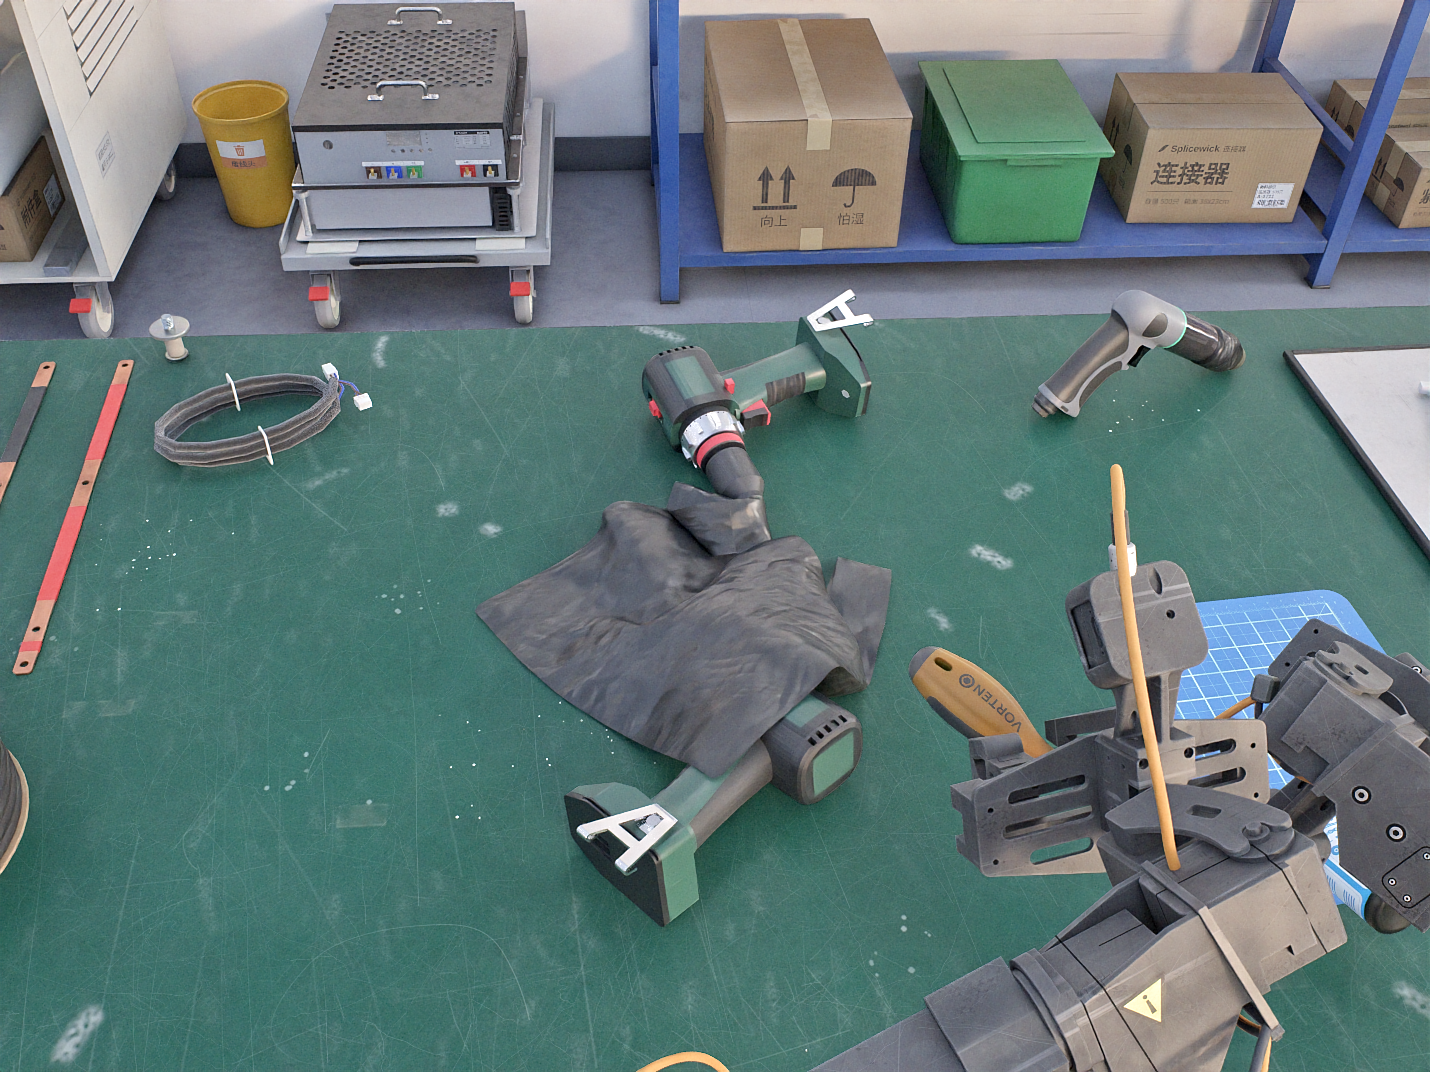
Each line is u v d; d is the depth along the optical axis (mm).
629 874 876
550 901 965
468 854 993
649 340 1487
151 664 1125
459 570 1214
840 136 2781
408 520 1262
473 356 1459
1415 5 2670
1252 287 3097
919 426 1381
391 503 1279
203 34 3169
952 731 1086
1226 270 3150
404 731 1077
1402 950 947
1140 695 500
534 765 1054
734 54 2986
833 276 3103
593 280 3073
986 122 2918
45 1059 873
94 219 2650
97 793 1028
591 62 3277
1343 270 3159
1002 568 1227
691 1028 896
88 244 2822
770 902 967
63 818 1010
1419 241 3036
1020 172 2867
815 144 2787
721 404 1304
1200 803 548
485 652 1141
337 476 1307
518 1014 901
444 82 2788
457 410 1388
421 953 933
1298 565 1237
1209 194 3021
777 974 926
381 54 2886
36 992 907
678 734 1027
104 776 1039
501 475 1312
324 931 944
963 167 2858
